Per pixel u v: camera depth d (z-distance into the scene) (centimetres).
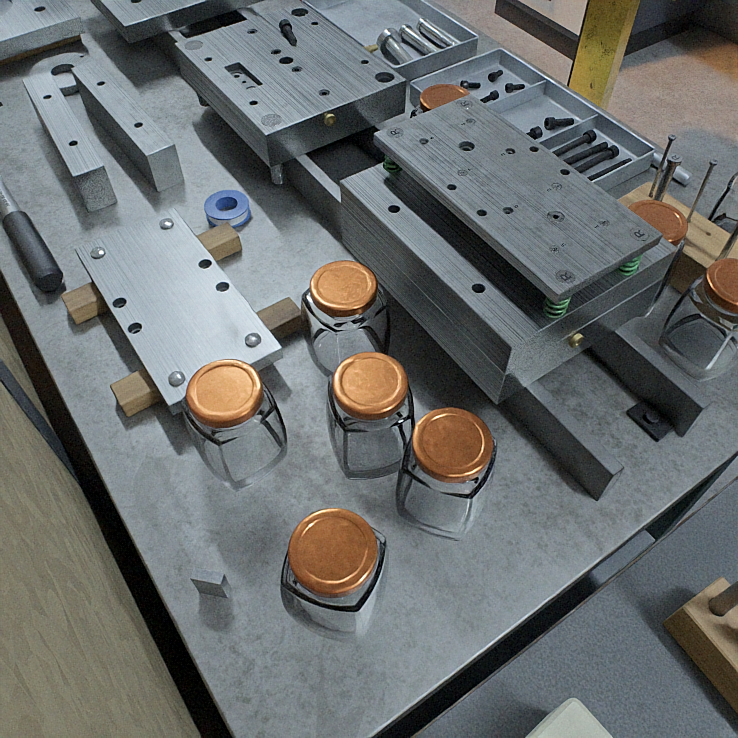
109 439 62.8
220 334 65.2
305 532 46.6
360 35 105.7
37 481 45.9
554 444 60.4
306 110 77.6
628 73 246.4
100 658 35.4
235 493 59.5
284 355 68.6
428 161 60.1
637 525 57.6
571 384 66.3
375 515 58.3
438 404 65.0
